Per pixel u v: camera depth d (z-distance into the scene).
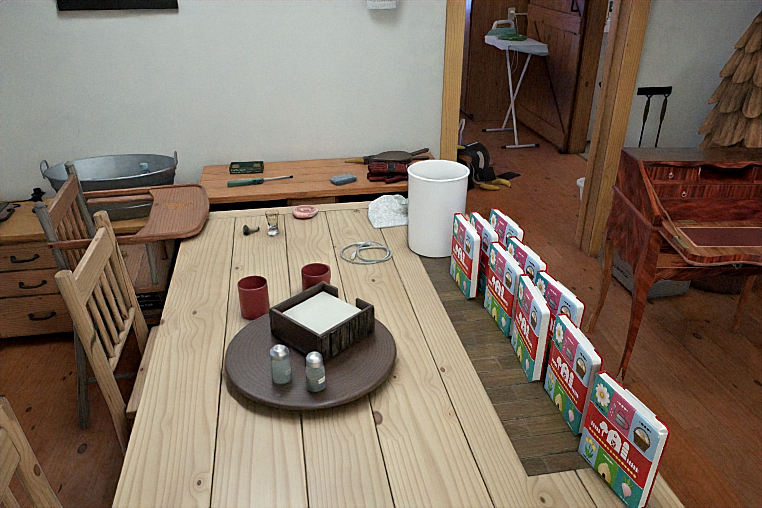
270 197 2.691
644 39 3.126
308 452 1.255
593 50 5.009
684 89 3.292
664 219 2.264
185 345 1.584
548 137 5.642
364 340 1.539
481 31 5.924
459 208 1.955
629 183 2.470
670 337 2.924
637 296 2.389
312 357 1.332
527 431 1.306
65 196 2.214
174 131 2.929
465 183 1.936
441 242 1.984
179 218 2.229
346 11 2.817
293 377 1.409
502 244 1.798
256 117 2.966
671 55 3.191
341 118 3.041
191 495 1.159
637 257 2.380
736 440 2.326
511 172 4.959
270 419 1.341
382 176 2.807
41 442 2.318
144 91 2.824
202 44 2.775
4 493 1.118
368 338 1.546
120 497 1.154
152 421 1.336
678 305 3.178
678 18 3.106
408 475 1.201
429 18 2.895
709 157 2.431
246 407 1.375
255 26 2.779
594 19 4.893
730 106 2.950
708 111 3.378
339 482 1.186
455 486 1.177
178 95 2.857
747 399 2.532
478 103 6.251
